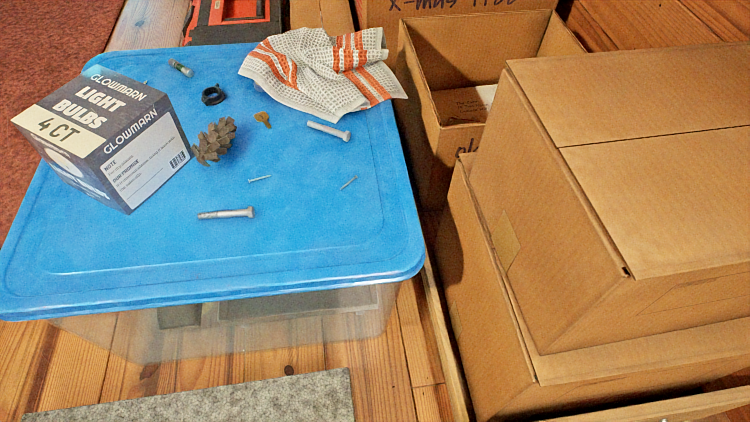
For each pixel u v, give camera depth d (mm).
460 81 982
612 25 881
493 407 533
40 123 481
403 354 749
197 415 570
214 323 775
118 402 577
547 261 379
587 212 315
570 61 419
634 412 513
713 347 429
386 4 901
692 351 426
